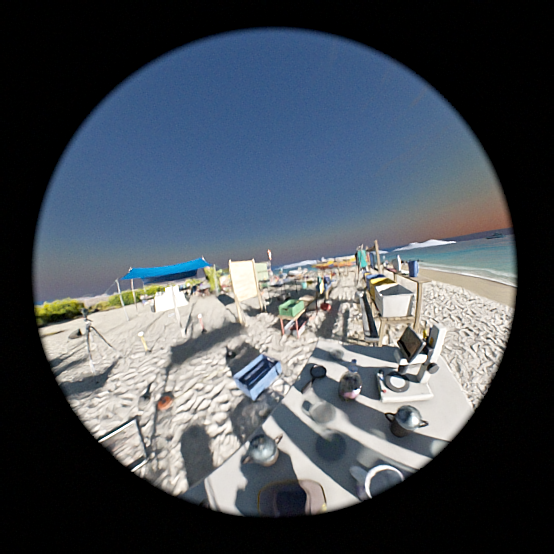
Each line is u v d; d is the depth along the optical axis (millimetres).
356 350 494
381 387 219
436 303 1121
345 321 1980
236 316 3370
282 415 252
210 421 498
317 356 547
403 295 838
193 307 5065
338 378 364
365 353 446
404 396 140
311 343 1609
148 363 1042
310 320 2398
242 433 433
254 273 3480
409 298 793
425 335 255
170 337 2033
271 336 2036
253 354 1551
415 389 134
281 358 1395
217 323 2917
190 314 3907
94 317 2612
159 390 661
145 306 6212
